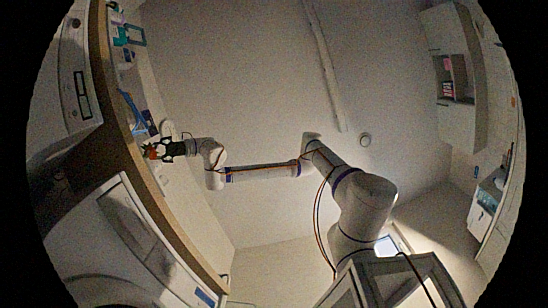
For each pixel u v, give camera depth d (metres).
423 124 1.520
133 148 0.419
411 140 1.581
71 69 0.215
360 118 1.522
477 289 0.442
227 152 1.639
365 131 1.561
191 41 1.303
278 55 1.359
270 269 1.662
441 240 1.155
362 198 0.462
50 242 0.102
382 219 0.456
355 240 0.495
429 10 0.952
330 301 0.349
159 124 1.381
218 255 1.665
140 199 0.453
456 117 1.181
